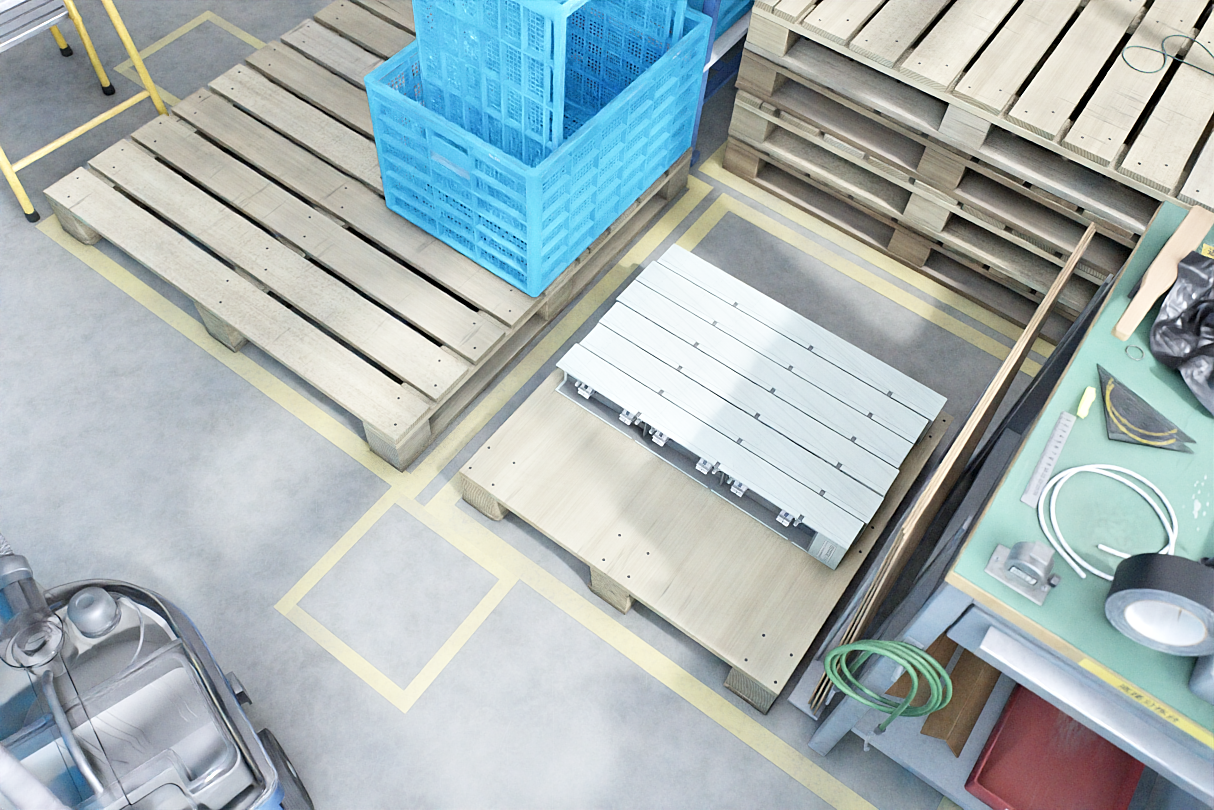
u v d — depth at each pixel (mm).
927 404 2015
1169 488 1255
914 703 1667
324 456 2123
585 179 2109
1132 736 1155
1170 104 2109
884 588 1549
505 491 1960
